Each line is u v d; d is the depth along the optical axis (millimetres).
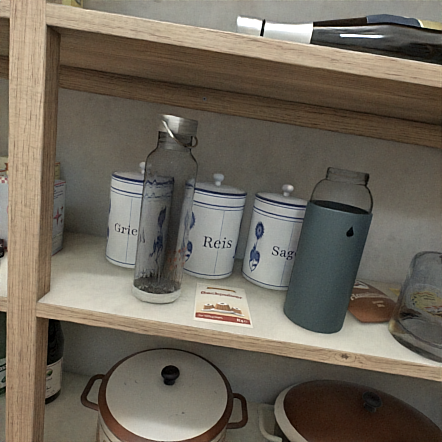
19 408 462
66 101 647
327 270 434
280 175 663
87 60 523
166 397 567
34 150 379
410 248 686
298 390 660
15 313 428
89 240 669
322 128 617
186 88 610
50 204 419
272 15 598
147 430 510
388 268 698
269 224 554
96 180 680
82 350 773
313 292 446
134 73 577
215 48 348
